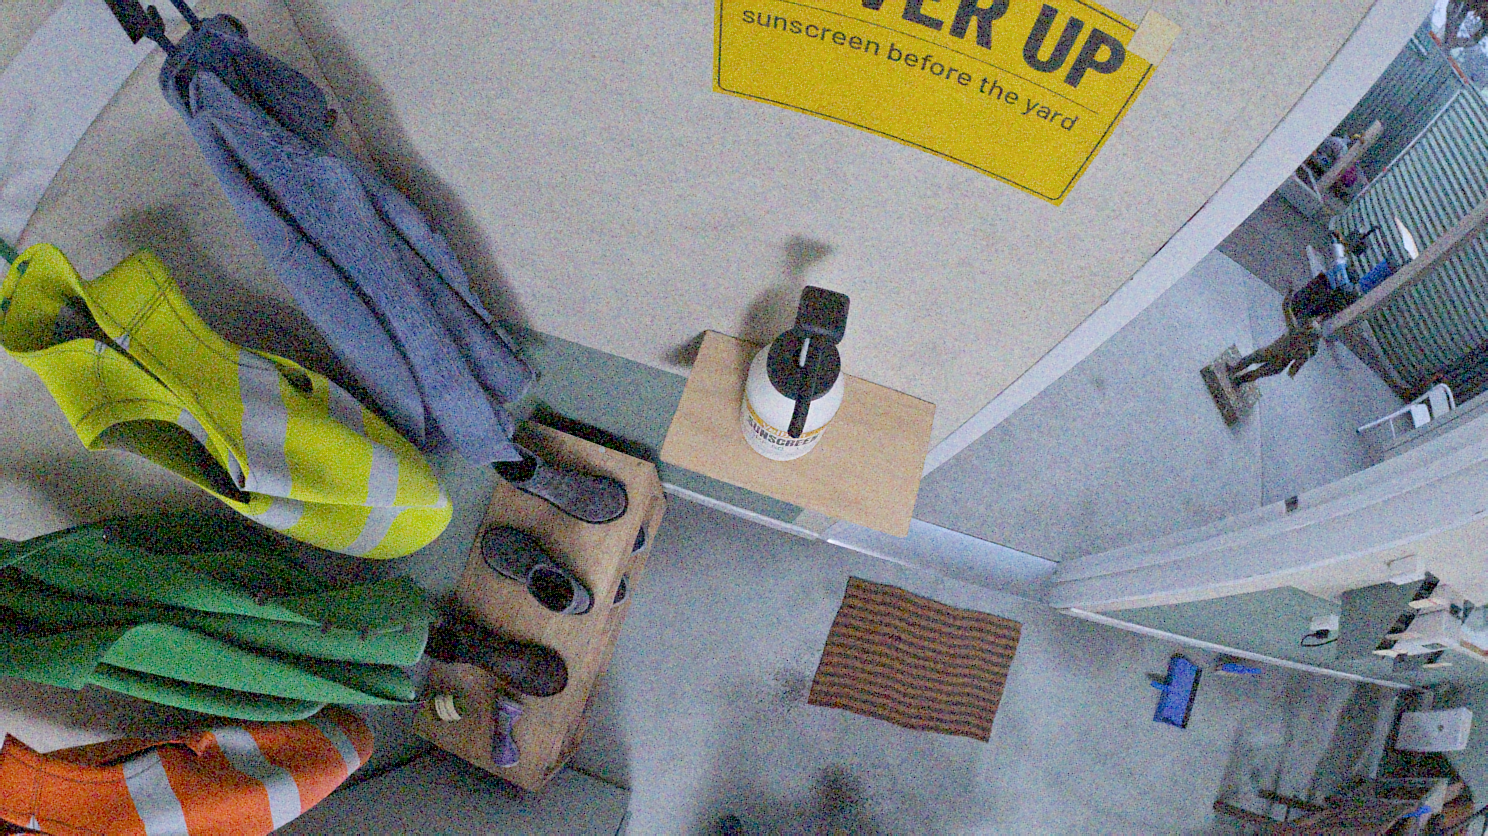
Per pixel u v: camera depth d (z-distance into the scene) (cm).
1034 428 186.0
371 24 36.2
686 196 49.7
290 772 44.8
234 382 35.5
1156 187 29.0
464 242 70.5
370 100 46.4
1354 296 196.6
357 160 43.8
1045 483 179.7
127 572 27.9
